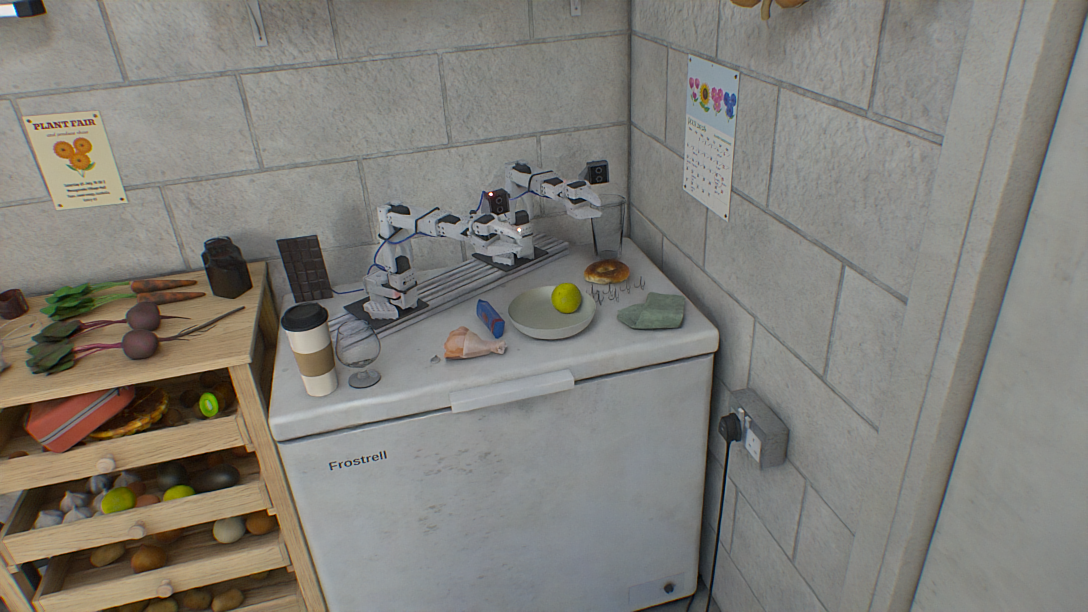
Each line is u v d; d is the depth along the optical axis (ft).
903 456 3.311
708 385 4.990
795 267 4.007
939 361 2.999
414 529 4.878
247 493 5.081
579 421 4.819
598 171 4.654
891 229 3.197
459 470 4.741
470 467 4.754
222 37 4.988
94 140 5.067
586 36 5.662
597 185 6.279
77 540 4.891
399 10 5.208
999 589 3.076
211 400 5.012
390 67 5.373
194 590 5.862
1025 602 2.948
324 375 4.290
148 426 4.859
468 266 5.612
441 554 5.054
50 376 4.425
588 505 5.215
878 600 3.725
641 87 5.706
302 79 5.250
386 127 5.570
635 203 6.303
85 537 4.897
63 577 5.427
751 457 4.963
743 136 4.305
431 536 4.949
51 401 4.595
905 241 3.125
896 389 3.276
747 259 4.525
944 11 2.703
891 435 3.369
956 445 3.172
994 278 2.745
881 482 3.506
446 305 5.217
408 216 4.395
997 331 2.848
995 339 2.864
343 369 4.605
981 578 3.168
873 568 3.697
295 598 5.666
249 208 5.580
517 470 4.876
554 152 6.032
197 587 5.908
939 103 2.805
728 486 5.429
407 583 5.098
